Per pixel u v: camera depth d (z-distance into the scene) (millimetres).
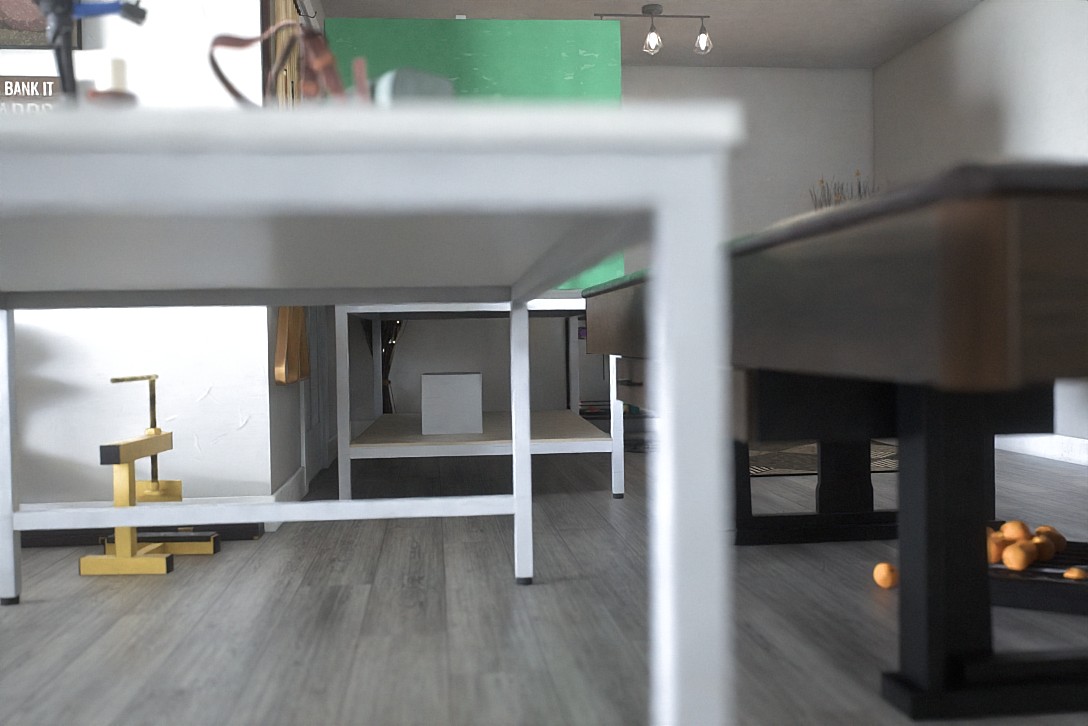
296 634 2148
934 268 1073
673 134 682
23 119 644
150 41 3257
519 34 3787
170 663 1968
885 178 6551
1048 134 4818
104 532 3142
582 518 3462
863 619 2187
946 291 1049
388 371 6181
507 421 4695
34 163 654
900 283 1151
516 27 3786
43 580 2683
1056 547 2504
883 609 2263
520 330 2527
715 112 685
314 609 2346
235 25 3286
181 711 1710
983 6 5358
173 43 3266
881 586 2448
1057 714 1629
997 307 1019
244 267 1759
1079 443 4609
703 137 684
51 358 3243
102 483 3268
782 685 1786
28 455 3241
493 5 5297
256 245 1364
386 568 2755
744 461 2964
